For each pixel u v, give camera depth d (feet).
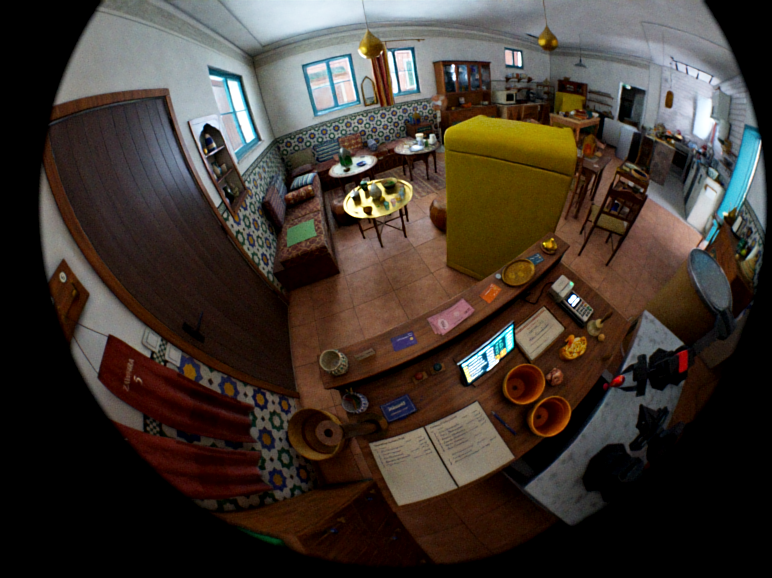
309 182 9.545
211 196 3.459
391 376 1.964
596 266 4.679
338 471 1.570
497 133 3.415
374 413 1.545
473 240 4.963
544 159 2.866
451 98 14.672
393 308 5.311
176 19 1.319
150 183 1.546
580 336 1.721
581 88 14.668
